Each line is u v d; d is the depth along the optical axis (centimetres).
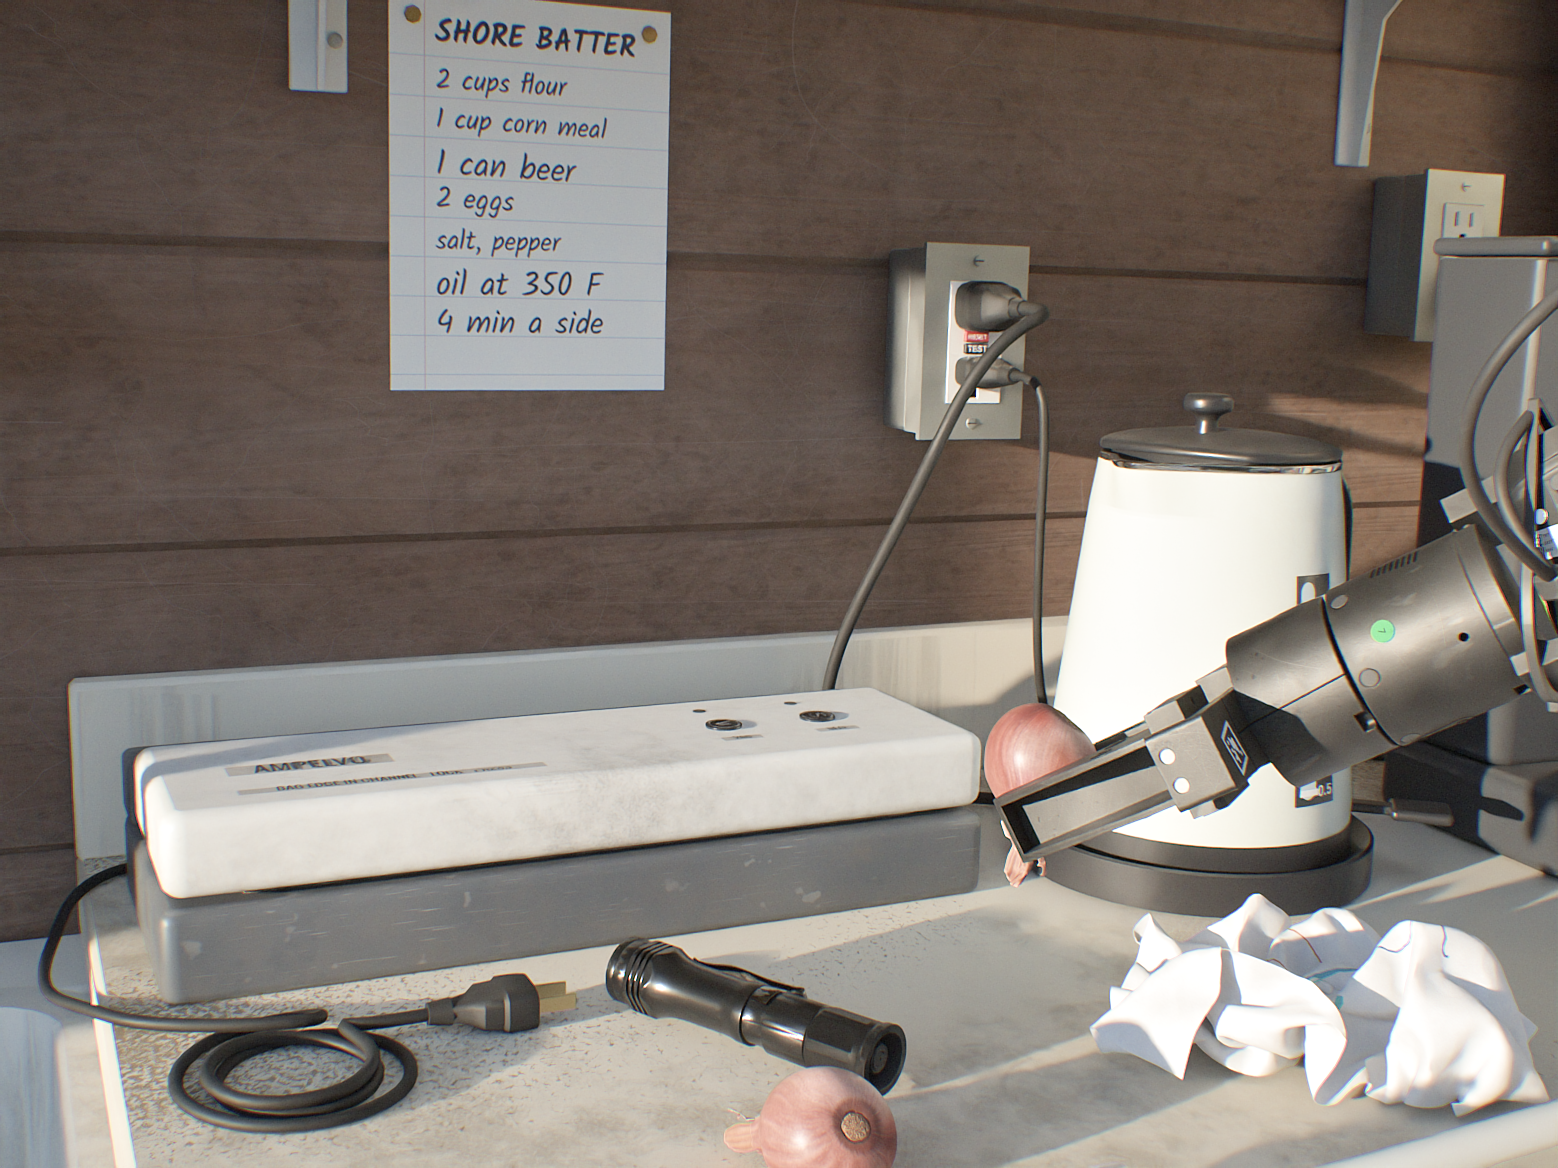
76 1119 66.7
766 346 96.8
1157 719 56.1
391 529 89.7
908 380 97.2
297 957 69.4
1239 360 110.6
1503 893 85.5
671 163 92.7
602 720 82.8
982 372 87.8
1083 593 85.9
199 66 82.0
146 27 80.8
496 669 91.2
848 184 97.2
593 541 94.6
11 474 81.6
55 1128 75.6
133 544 84.5
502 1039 65.7
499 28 87.6
